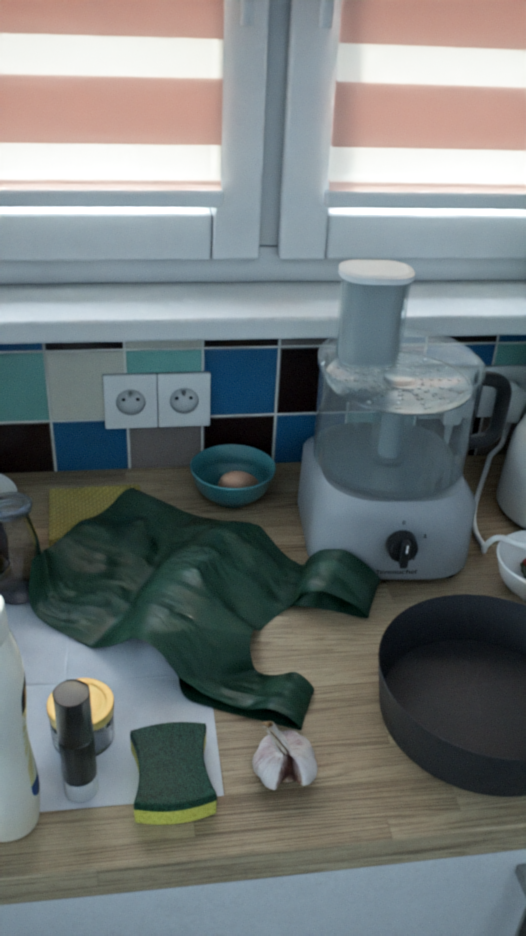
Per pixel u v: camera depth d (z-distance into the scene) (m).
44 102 0.973
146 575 1.018
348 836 0.736
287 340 1.152
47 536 1.079
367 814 0.756
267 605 0.976
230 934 0.812
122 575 1.008
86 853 0.712
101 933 0.782
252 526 1.068
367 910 0.824
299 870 0.739
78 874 0.699
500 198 1.103
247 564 1.011
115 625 0.939
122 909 0.767
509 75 1.029
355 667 0.908
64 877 0.699
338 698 0.870
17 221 1.058
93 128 0.995
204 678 0.867
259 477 1.183
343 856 0.738
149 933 0.793
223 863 0.719
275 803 0.761
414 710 0.857
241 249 1.117
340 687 0.883
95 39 0.947
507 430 1.239
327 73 1.019
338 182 1.068
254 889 0.779
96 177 1.024
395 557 0.976
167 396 1.160
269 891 0.784
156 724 0.796
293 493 1.186
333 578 0.965
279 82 1.038
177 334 1.055
